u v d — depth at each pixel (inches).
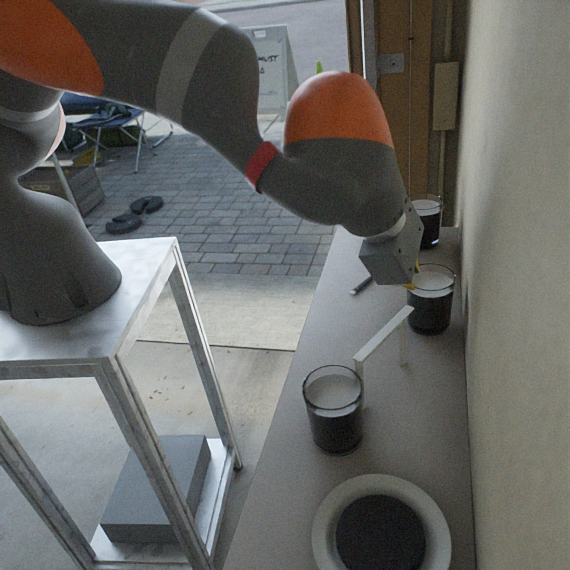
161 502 46.99
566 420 8.60
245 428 76.56
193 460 61.09
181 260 51.42
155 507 56.59
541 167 11.25
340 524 22.91
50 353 37.35
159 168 176.73
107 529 56.40
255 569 22.54
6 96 27.53
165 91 22.05
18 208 36.40
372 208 24.45
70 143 207.55
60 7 20.59
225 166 170.02
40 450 78.37
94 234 139.32
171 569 55.13
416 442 26.84
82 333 38.88
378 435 27.51
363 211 24.49
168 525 54.78
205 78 21.43
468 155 35.02
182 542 51.05
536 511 10.65
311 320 36.45
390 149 23.23
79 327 39.58
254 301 103.42
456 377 30.22
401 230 27.42
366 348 26.88
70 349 37.43
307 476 26.01
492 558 16.95
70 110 190.74
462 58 47.25
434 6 45.33
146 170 176.54
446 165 53.55
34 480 47.64
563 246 9.15
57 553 64.20
